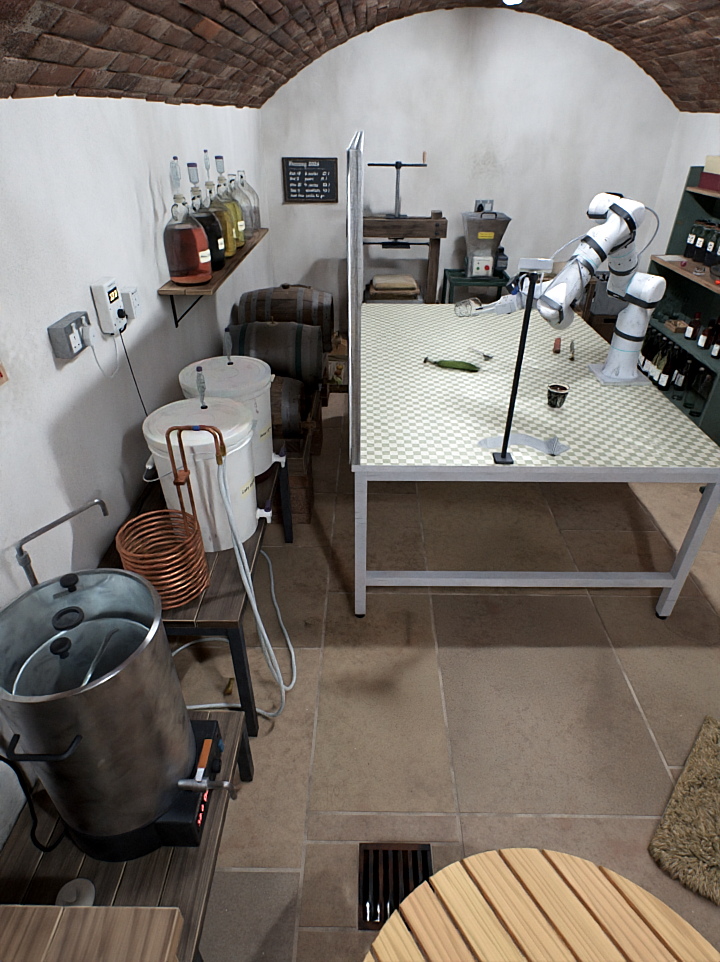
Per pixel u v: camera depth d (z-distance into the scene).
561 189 4.525
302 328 2.928
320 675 2.034
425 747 1.802
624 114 4.241
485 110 4.236
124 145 1.906
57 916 0.713
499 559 2.568
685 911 1.434
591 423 2.112
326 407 3.891
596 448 1.953
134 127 1.985
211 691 1.971
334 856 1.535
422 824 1.606
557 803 1.658
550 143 4.350
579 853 1.545
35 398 1.411
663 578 2.151
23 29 1.145
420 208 4.612
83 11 1.251
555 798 1.670
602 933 0.945
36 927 0.703
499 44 4.017
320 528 2.752
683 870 1.498
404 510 2.882
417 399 2.280
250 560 1.731
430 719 1.886
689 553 2.073
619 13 3.333
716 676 2.038
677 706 1.933
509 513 2.867
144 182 2.079
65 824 1.196
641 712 1.916
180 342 2.498
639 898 0.988
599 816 1.630
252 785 1.696
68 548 1.575
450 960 0.913
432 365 2.592
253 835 1.578
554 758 1.774
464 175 4.477
